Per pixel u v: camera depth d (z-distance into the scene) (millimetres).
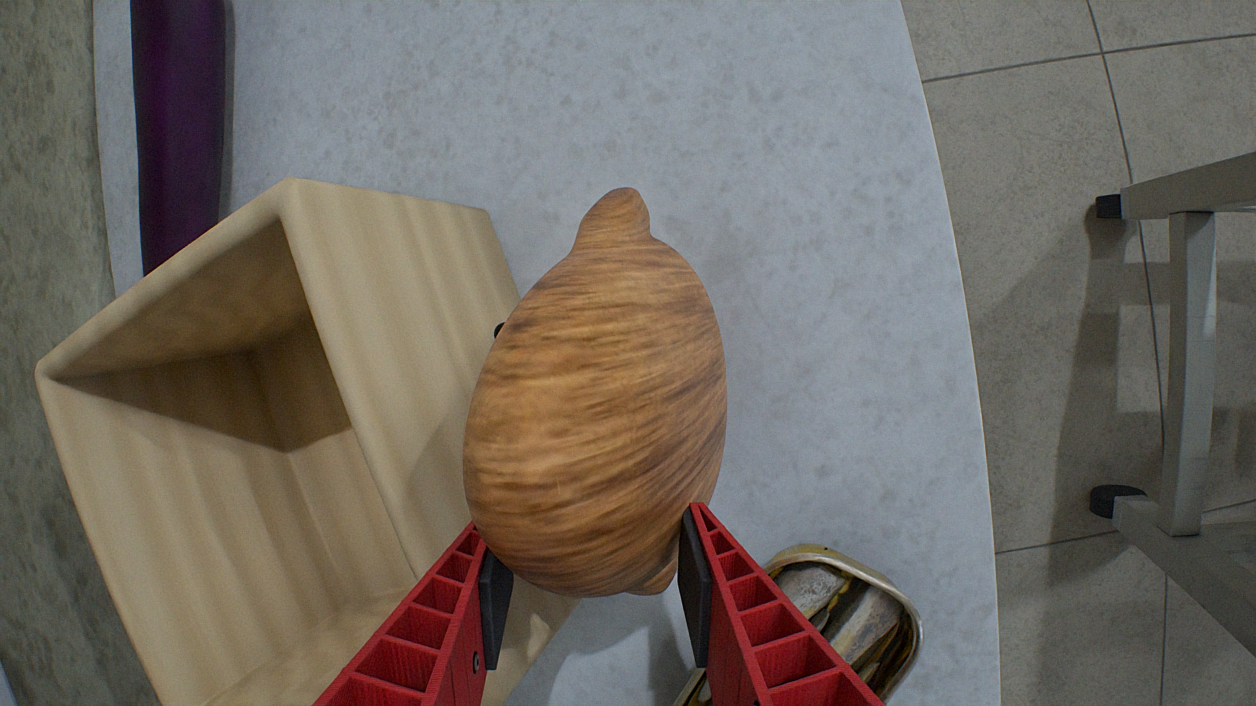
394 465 156
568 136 249
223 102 277
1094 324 746
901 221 223
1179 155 696
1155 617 750
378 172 271
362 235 175
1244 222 680
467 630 102
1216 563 489
